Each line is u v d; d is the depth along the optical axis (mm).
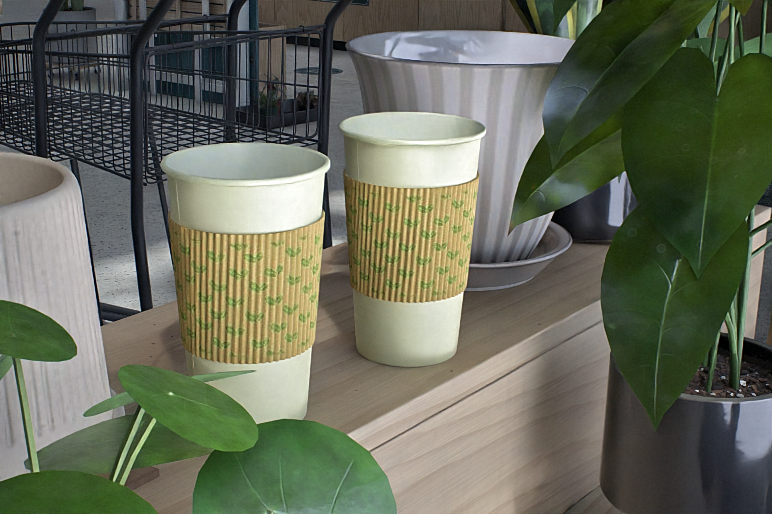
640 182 660
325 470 386
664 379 654
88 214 4247
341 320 851
